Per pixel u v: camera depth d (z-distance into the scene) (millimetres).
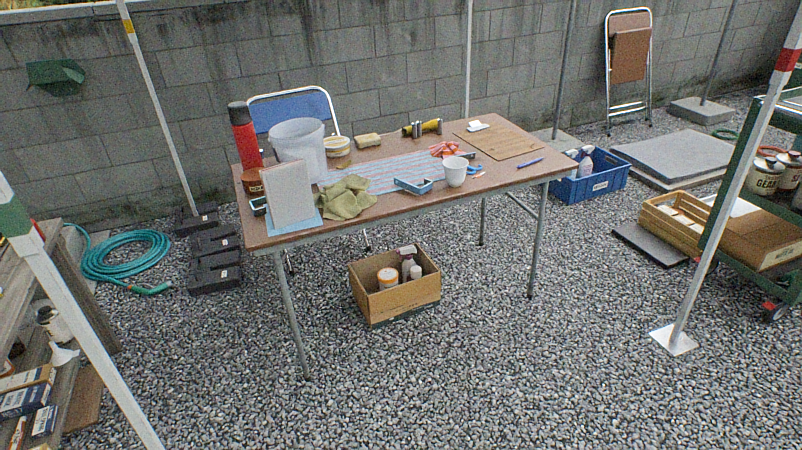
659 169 2885
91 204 2631
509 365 1795
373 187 1589
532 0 3021
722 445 1493
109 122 2456
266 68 2616
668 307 2016
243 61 2552
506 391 1697
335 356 1874
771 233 1949
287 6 2496
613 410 1614
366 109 2970
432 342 1913
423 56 2933
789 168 1826
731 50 3957
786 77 1256
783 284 1835
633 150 3128
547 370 1765
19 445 1381
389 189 1572
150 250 2476
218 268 2317
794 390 1654
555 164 1682
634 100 3824
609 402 1643
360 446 1549
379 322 1970
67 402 1505
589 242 2436
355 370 1803
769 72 4295
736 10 3745
